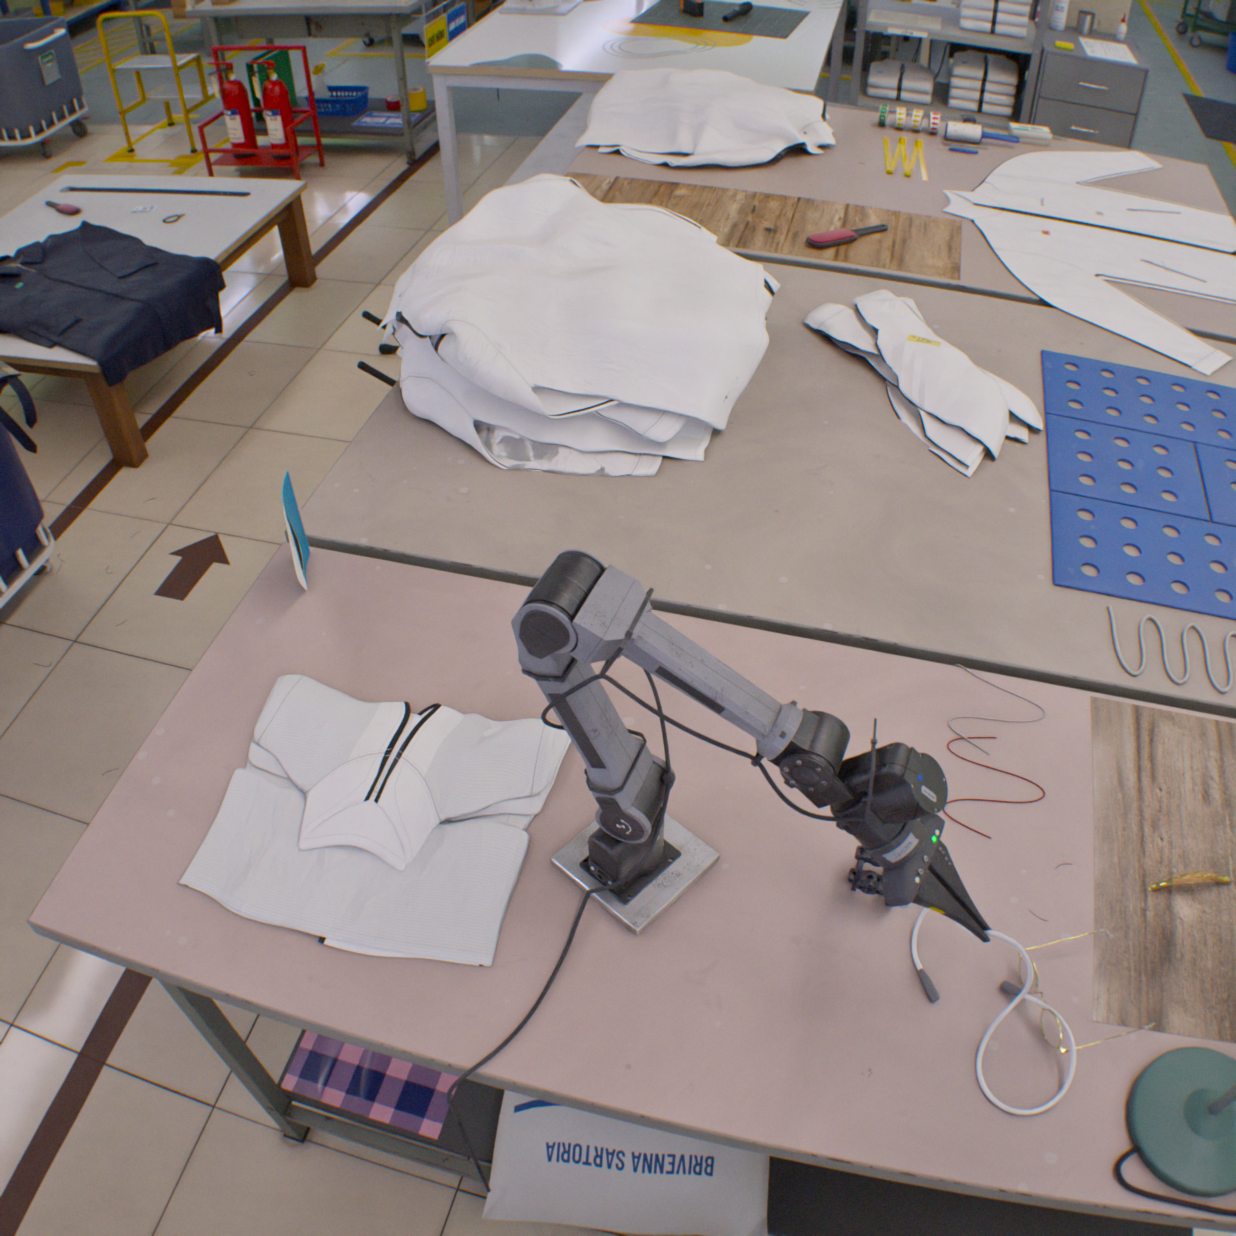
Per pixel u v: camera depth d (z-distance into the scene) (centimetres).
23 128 510.1
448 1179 178.8
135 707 256.7
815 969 115.8
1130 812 129.2
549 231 190.7
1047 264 233.6
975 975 114.5
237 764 136.2
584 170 269.7
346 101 498.4
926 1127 102.5
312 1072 177.1
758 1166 155.1
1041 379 199.4
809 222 246.9
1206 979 112.3
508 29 367.7
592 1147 150.0
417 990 114.3
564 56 341.0
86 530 305.2
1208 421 189.7
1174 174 281.0
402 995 113.9
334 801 129.7
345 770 132.6
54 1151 178.5
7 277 329.7
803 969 115.8
